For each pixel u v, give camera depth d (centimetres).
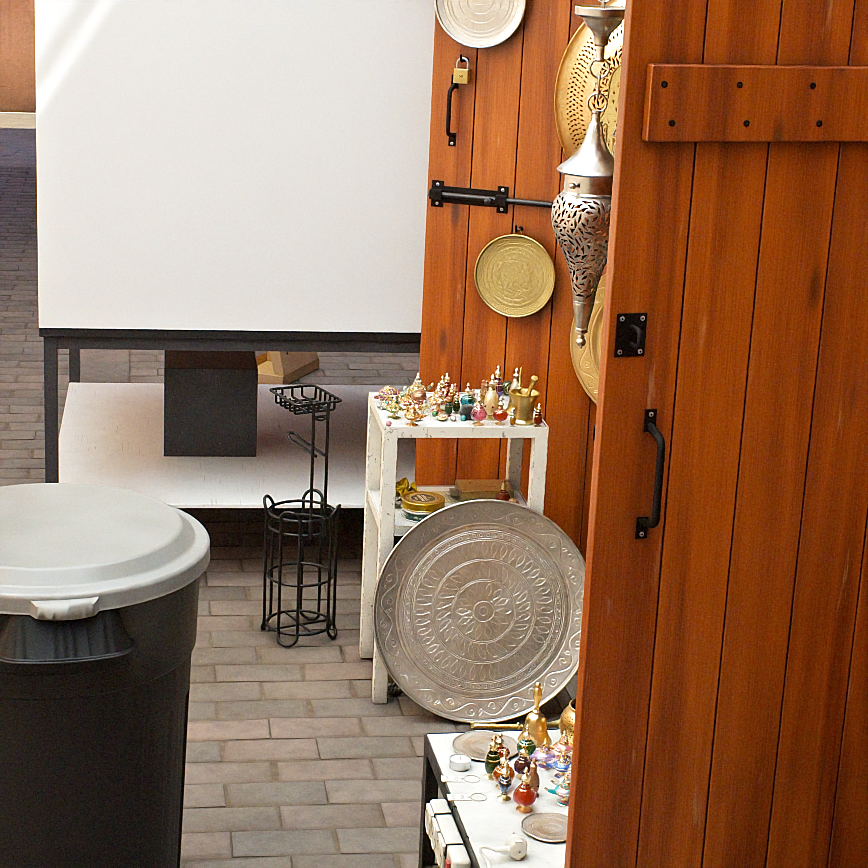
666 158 253.8
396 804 393.9
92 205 471.0
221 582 511.0
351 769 408.5
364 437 566.7
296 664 461.8
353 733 425.8
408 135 476.3
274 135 472.0
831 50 257.1
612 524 266.7
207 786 397.8
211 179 473.0
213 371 534.8
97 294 477.3
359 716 434.9
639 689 275.8
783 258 263.6
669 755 280.6
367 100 472.6
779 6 252.9
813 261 265.2
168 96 466.0
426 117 475.6
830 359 270.5
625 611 271.4
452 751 336.7
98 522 332.5
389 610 428.7
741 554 274.9
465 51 449.2
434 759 333.8
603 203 285.4
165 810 338.2
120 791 326.0
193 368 533.9
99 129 466.1
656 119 249.8
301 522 461.9
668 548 270.7
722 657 278.8
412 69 471.9
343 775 405.6
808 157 260.5
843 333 270.0
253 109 469.6
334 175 476.7
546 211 453.0
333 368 735.5
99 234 473.2
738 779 285.8
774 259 263.2
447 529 429.6
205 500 504.3
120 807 327.0
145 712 325.2
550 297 454.6
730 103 252.6
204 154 471.1
